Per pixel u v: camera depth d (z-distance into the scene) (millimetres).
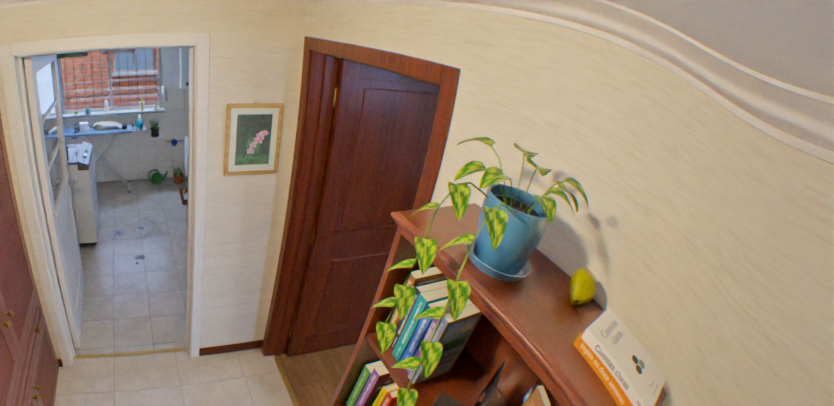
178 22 1609
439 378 738
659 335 211
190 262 2288
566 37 445
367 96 1719
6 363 1450
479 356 751
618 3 247
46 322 2306
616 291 362
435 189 953
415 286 768
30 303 1929
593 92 406
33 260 2083
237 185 2021
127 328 2858
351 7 1259
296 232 2090
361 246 2145
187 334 2597
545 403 403
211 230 2131
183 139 5220
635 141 311
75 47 1592
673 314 179
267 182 2035
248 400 2242
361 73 1657
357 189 1961
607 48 340
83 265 3596
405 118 1792
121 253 3777
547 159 560
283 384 2336
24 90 1733
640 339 267
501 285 508
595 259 429
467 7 715
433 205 560
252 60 1725
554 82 509
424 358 539
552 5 445
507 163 682
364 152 1861
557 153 530
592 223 441
